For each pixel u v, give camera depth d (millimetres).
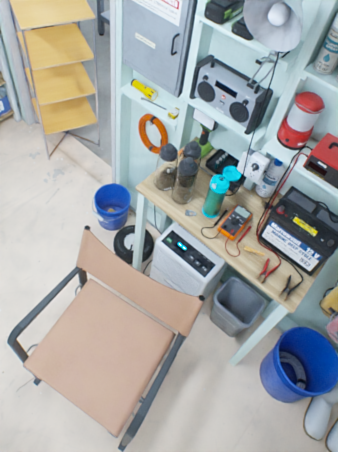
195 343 2237
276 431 2013
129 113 2213
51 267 2433
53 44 2465
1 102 2899
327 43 1175
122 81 1982
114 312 1841
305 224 1459
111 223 2537
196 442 1955
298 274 1553
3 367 2079
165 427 1981
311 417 2010
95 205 2464
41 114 2847
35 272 2405
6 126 3095
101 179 2868
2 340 2158
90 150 3023
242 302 2250
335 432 1982
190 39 1537
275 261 1578
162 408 2030
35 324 2223
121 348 1749
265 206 1711
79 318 1808
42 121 2632
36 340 2173
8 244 2499
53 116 2846
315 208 1507
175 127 1881
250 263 1563
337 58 1195
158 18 1541
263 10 1110
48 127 2777
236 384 2128
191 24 1479
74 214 2673
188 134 1950
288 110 1436
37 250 2492
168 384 2099
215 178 1530
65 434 1927
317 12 1139
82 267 1804
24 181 2798
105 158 2989
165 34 1564
